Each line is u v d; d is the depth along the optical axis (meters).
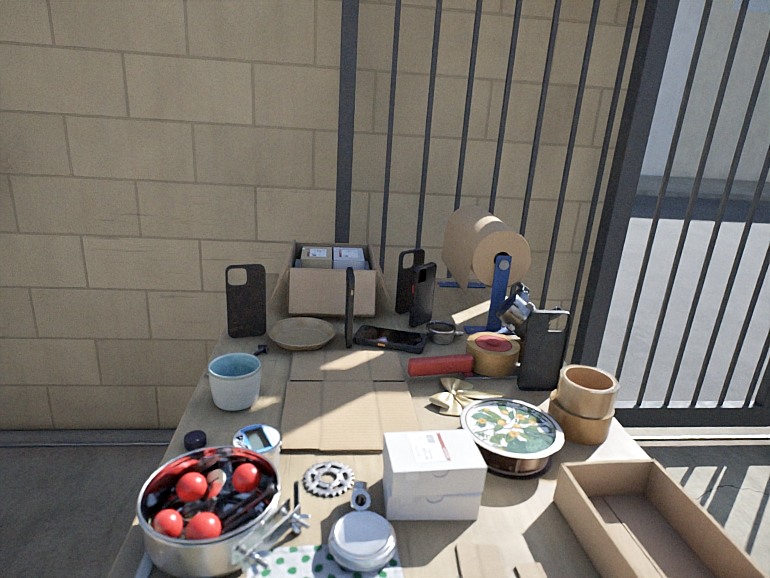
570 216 1.952
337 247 1.429
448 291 1.490
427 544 0.628
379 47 1.683
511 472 0.751
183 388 2.031
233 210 1.814
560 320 2.101
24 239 1.775
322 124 1.747
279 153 1.764
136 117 1.680
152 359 1.976
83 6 1.560
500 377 1.026
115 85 1.642
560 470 0.692
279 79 1.685
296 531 0.572
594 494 0.717
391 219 1.884
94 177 1.730
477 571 0.591
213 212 1.810
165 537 0.531
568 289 2.057
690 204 1.873
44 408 1.999
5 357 1.913
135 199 1.767
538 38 1.724
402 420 0.857
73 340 1.917
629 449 0.834
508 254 1.197
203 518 0.546
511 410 0.847
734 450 2.196
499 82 1.759
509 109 1.793
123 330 1.924
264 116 1.719
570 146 1.751
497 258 1.180
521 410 0.849
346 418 0.852
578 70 1.772
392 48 1.688
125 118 1.678
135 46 1.610
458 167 1.749
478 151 1.832
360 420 0.849
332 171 1.803
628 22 1.640
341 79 1.589
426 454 0.664
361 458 0.771
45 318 1.878
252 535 0.554
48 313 1.872
